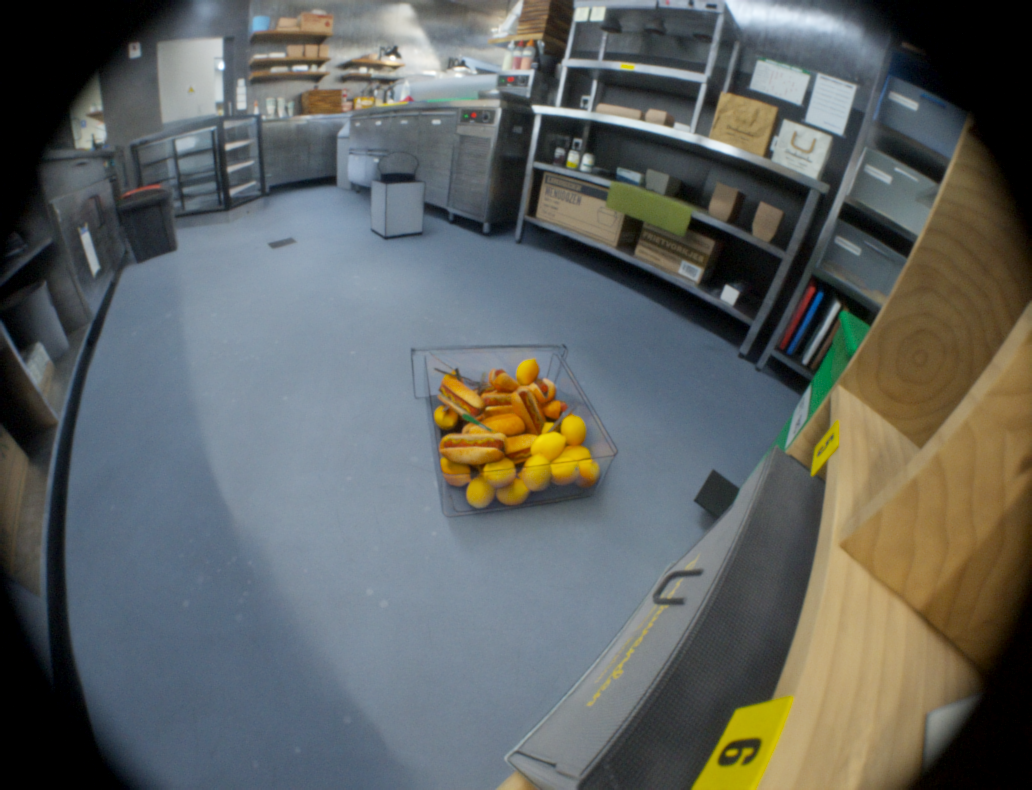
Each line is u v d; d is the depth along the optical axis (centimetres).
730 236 177.7
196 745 28.8
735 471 96.8
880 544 15.1
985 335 19.6
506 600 62.2
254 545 58.8
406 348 115.9
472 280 165.0
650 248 173.0
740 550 26.4
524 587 64.7
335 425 86.6
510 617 59.8
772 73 111.9
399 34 317.6
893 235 92.4
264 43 221.5
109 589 40.0
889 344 29.7
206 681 37.3
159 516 55.6
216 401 84.1
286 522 64.5
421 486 78.2
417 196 194.1
